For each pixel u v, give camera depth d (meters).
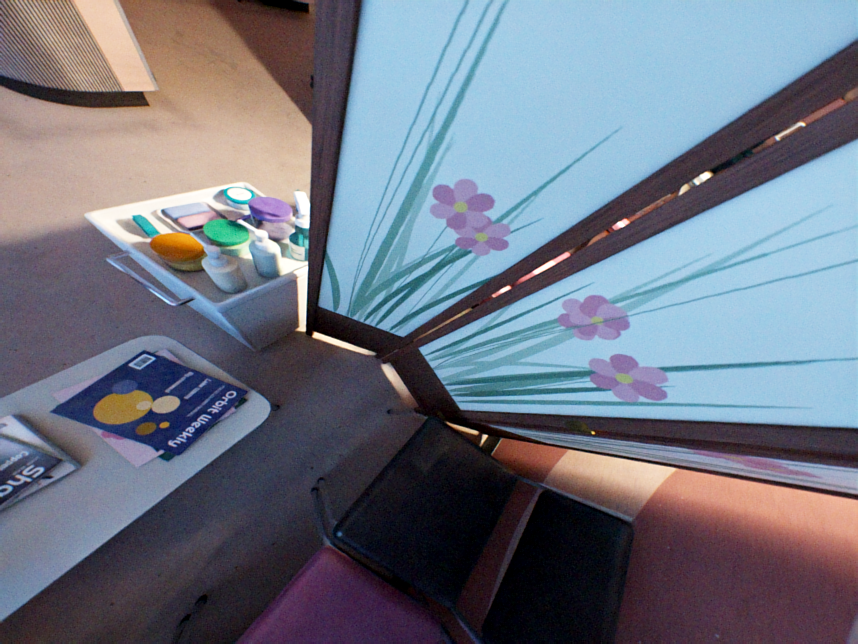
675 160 0.252
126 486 0.547
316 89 0.272
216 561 0.836
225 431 0.647
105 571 0.748
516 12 0.196
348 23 0.220
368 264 0.564
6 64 1.092
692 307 0.314
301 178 1.651
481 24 0.206
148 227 0.591
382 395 1.265
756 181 0.235
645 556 0.589
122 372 0.610
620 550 0.554
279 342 1.188
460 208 0.371
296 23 2.425
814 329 0.252
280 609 0.532
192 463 0.600
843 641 0.375
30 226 1.020
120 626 0.719
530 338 0.528
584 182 0.296
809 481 0.438
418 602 0.668
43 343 0.896
